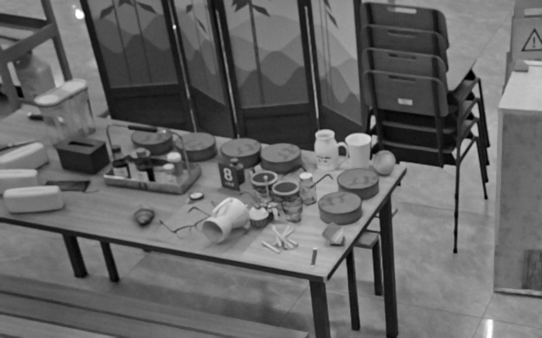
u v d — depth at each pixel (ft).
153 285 14.059
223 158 11.663
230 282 14.094
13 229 15.288
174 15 15.708
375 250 13.310
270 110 15.772
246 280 14.129
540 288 13.644
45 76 17.156
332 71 15.154
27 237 15.104
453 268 14.291
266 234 10.455
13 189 10.799
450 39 21.242
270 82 15.528
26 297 11.426
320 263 9.997
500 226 13.060
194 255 10.211
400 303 13.619
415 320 13.298
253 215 10.474
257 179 11.095
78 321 10.981
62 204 10.883
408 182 16.352
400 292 13.831
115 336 10.823
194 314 11.053
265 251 10.190
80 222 10.686
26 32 16.849
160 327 10.870
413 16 12.775
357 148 11.300
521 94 12.320
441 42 12.826
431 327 13.167
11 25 17.201
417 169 16.704
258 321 13.340
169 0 15.617
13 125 12.525
